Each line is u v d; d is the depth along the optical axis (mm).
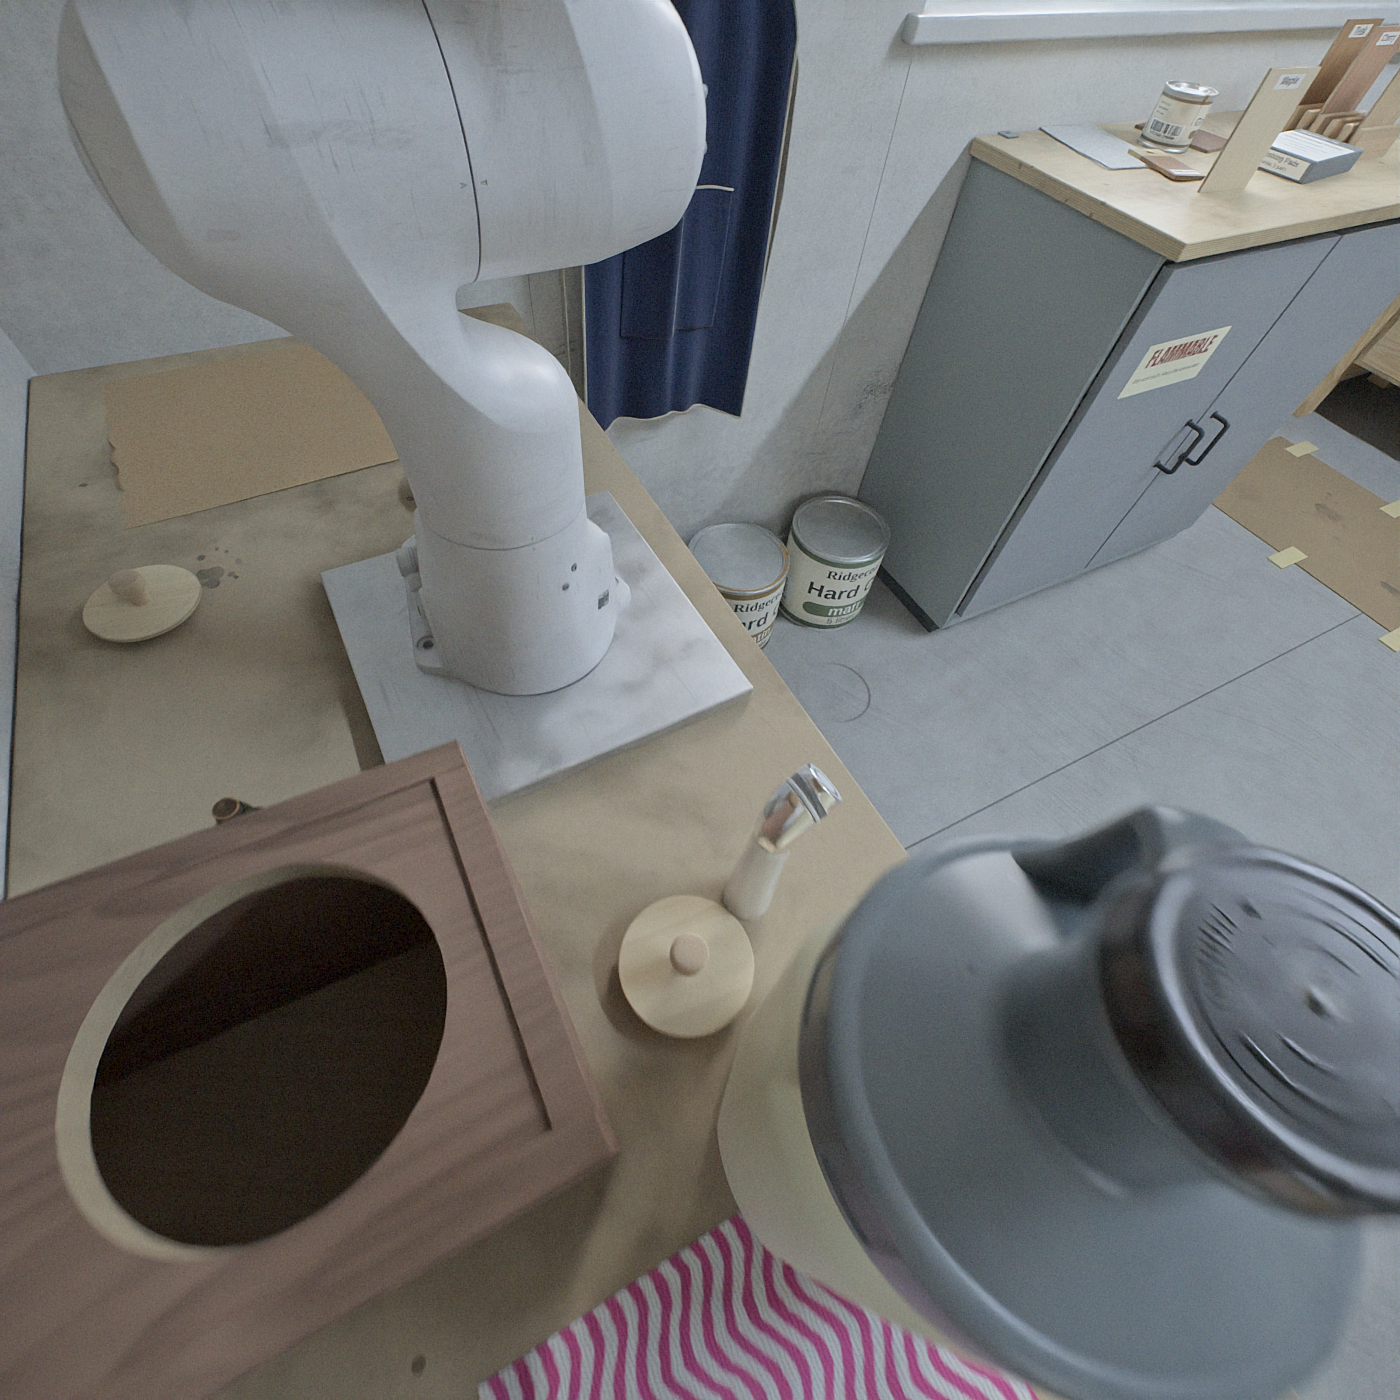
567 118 265
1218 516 1990
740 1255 349
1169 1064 111
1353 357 2172
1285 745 1514
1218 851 132
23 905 239
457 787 277
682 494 1410
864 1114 167
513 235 291
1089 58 1079
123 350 800
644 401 1144
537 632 485
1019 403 1192
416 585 496
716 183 924
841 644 1599
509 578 440
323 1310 184
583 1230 352
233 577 596
